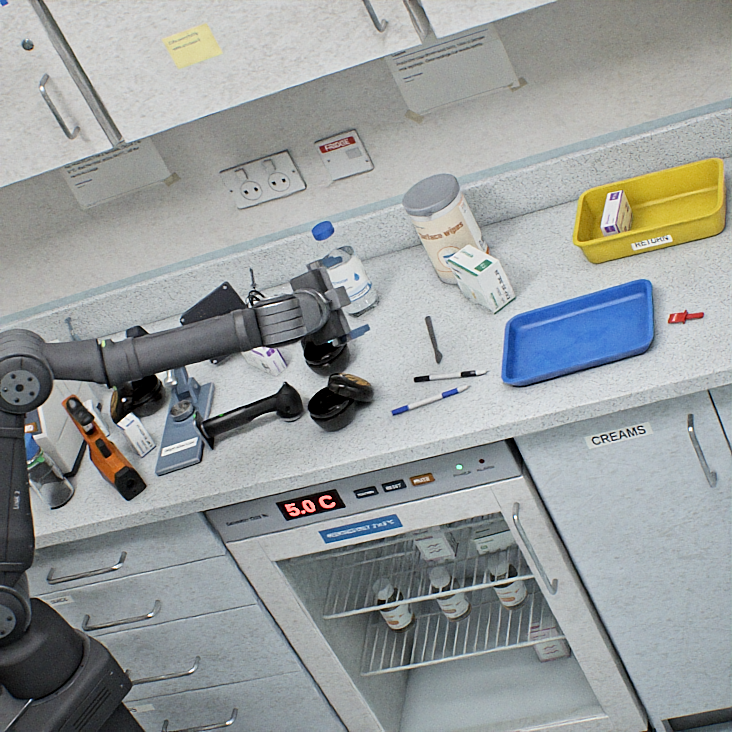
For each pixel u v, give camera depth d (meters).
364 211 3.218
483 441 2.719
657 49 2.908
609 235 2.892
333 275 3.053
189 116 2.816
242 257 3.294
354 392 2.842
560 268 2.952
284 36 2.694
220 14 2.684
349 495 2.880
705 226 2.812
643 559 2.873
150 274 3.389
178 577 3.073
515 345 2.826
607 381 2.657
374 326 3.065
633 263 2.869
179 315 3.405
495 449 2.766
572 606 2.974
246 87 2.765
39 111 2.852
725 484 2.739
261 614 3.103
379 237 3.217
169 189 3.251
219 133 3.153
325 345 3.041
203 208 3.268
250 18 2.682
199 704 3.301
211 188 3.235
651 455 2.723
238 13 2.679
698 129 2.965
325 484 2.872
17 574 2.640
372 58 2.697
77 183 3.270
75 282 3.431
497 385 2.773
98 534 2.991
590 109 3.005
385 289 3.145
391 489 2.853
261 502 2.922
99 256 3.379
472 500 2.846
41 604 2.776
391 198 3.190
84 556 3.076
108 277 3.410
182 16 2.696
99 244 3.360
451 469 2.808
